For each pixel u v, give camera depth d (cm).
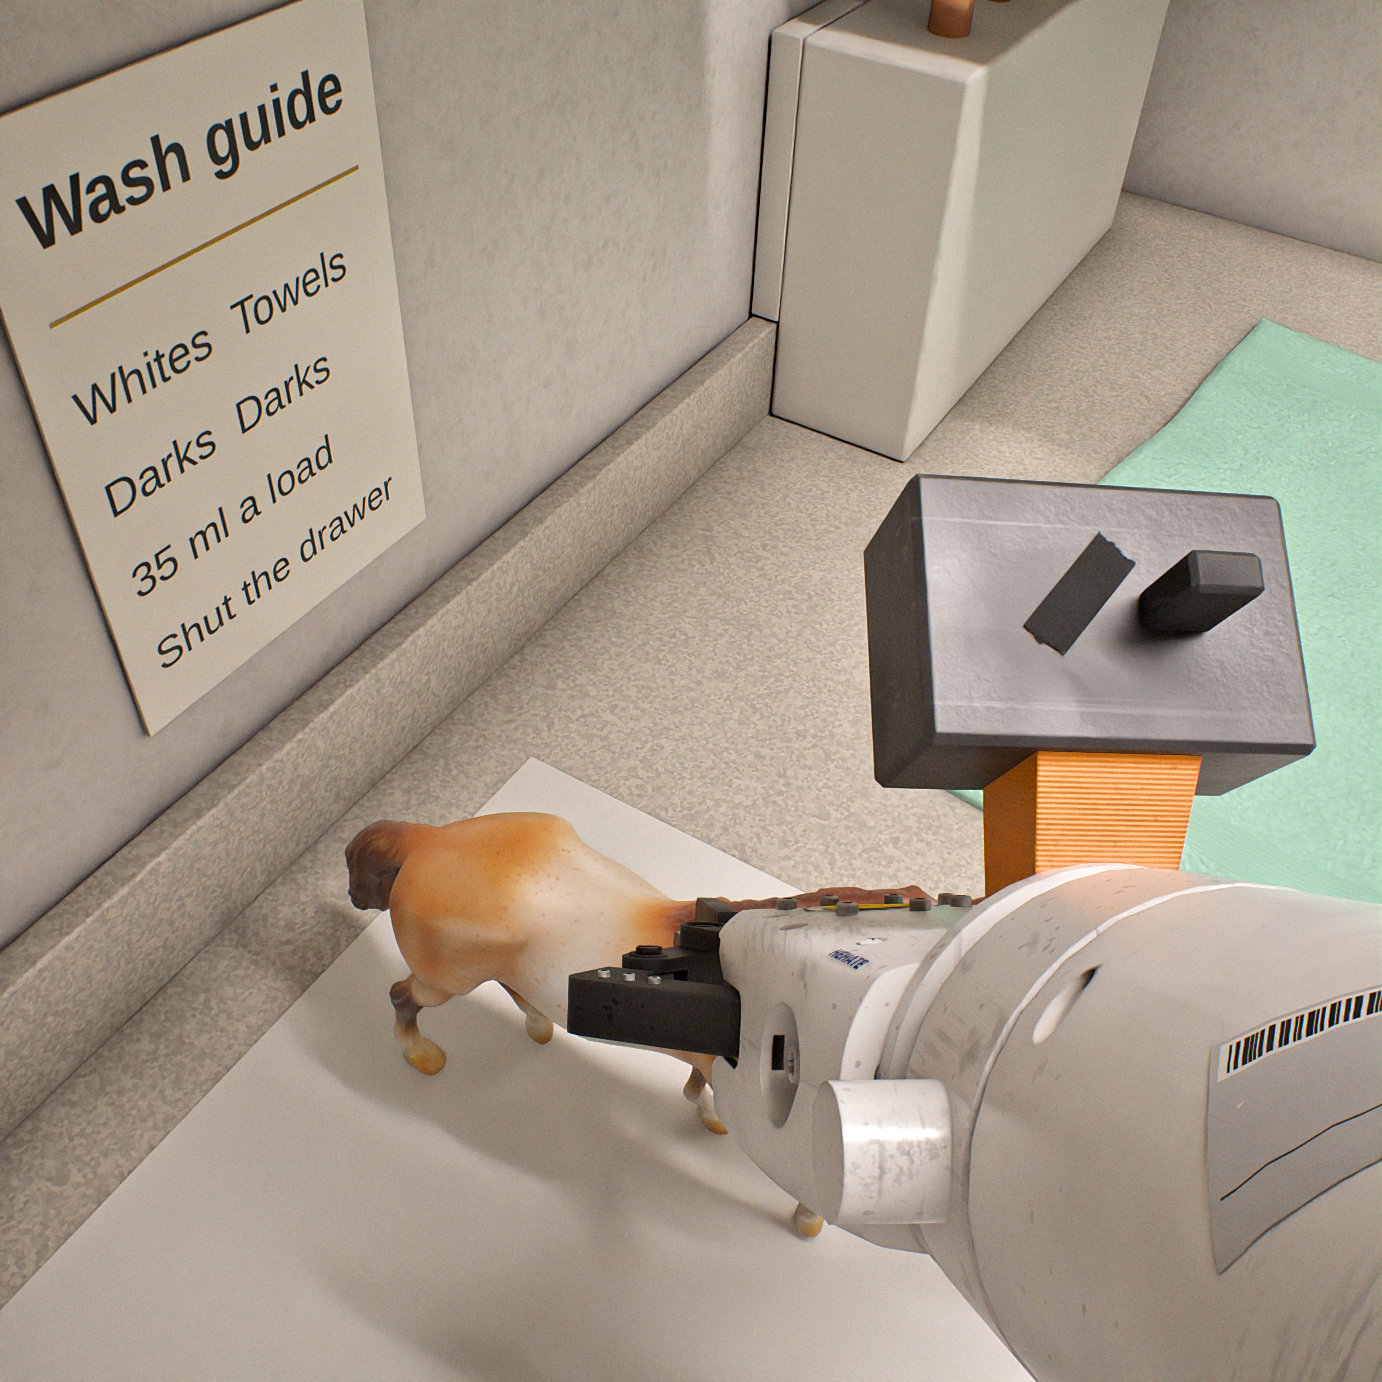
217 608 46.7
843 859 55.7
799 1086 22.1
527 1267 43.1
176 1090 47.2
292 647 51.7
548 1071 48.2
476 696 61.7
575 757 59.2
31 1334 40.9
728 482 74.2
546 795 57.4
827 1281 43.1
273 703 52.1
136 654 44.1
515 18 48.3
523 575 61.5
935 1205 17.2
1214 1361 10.7
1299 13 90.3
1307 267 95.8
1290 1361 9.8
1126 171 103.1
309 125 41.5
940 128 63.0
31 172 33.9
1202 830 56.9
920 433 76.3
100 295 37.3
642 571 68.5
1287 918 14.6
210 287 40.6
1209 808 57.8
